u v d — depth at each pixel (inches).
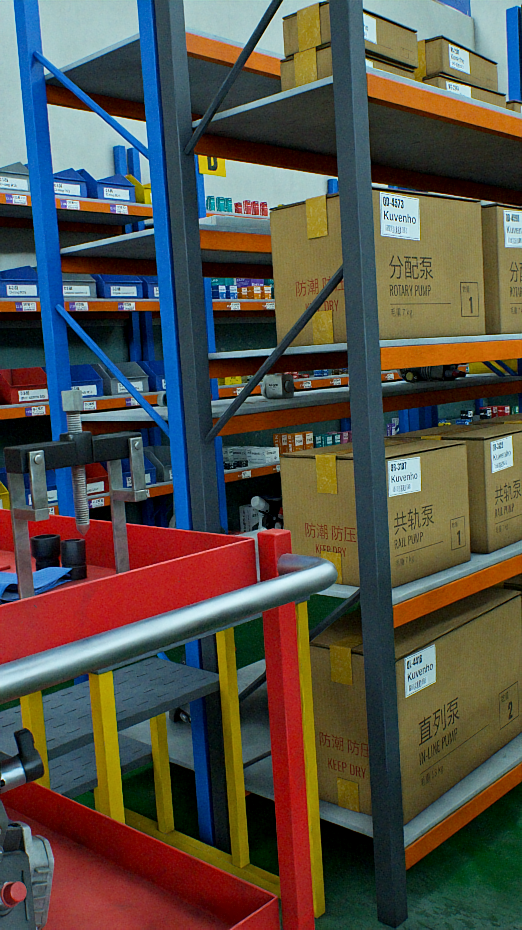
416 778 67.73
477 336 69.72
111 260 87.93
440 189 95.82
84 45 160.46
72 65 78.51
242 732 85.47
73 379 148.53
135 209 146.65
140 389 149.03
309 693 64.26
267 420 79.56
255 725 86.92
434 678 69.21
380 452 60.88
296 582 28.52
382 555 61.38
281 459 70.12
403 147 81.11
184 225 69.44
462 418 231.93
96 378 144.28
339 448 71.25
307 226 65.42
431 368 112.72
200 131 67.90
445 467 69.29
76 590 26.68
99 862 40.49
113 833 40.13
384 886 63.98
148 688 68.92
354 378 60.34
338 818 68.44
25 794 44.86
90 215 153.01
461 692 72.67
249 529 177.57
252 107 65.48
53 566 37.82
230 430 76.33
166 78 68.76
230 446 182.34
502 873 69.70
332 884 69.71
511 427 79.92
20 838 33.14
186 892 37.12
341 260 63.63
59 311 82.27
